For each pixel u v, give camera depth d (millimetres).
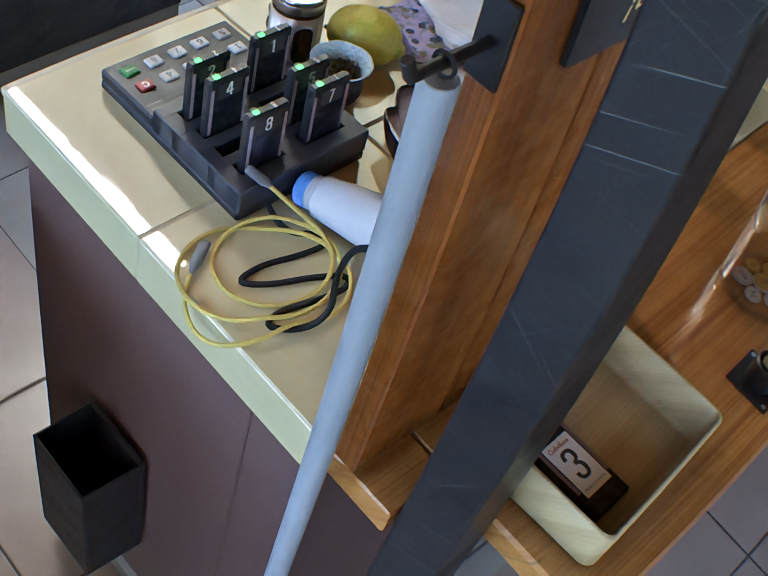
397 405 834
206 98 1032
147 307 1132
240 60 1171
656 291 1050
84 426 1442
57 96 1161
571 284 580
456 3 1324
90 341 1347
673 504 893
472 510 779
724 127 466
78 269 1258
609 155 511
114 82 1136
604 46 579
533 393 654
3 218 2335
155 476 1388
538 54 542
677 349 1004
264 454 1056
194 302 991
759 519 1979
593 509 866
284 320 992
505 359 664
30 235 2310
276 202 1084
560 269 582
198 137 1069
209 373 1076
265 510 1125
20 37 2438
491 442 718
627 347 950
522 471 771
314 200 1040
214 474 1201
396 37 1188
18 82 1171
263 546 1181
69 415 1395
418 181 566
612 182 518
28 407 2043
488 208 654
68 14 2482
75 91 1168
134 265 1081
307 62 1045
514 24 505
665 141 474
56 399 1621
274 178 1043
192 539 1387
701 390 974
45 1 2403
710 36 422
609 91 490
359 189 1025
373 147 1146
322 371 960
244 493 1152
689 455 856
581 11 533
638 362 946
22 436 2002
